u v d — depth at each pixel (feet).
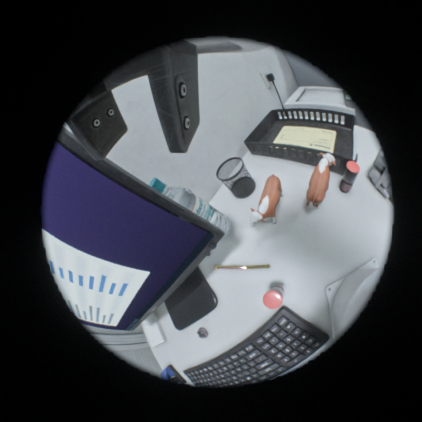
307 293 0.480
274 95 1.166
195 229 0.488
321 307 0.378
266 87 1.023
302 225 0.684
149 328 0.973
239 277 0.796
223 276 0.874
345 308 0.197
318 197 0.506
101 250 0.295
